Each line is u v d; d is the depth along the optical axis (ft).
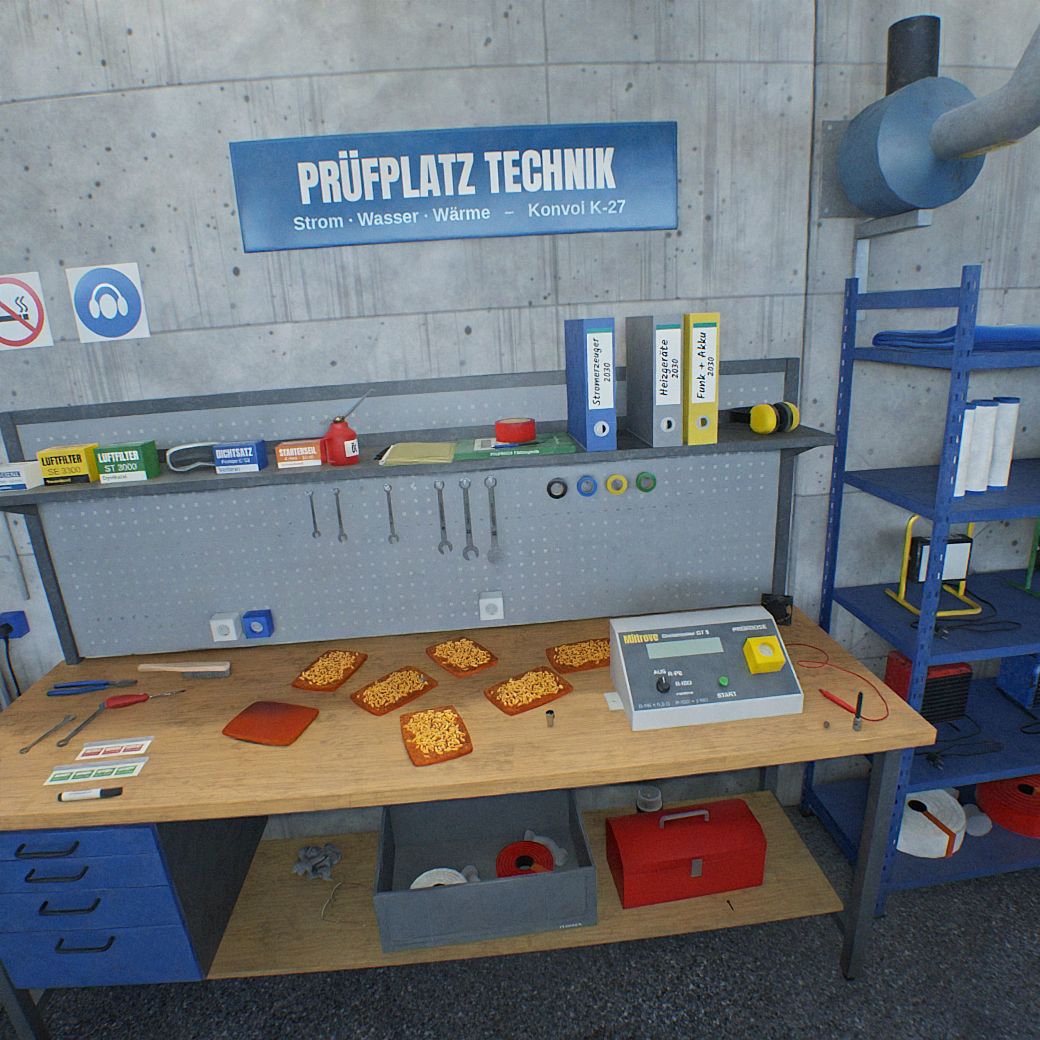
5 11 4.991
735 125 5.711
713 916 5.891
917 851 6.599
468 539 6.411
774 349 6.330
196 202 5.560
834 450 6.593
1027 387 6.643
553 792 6.906
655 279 6.055
